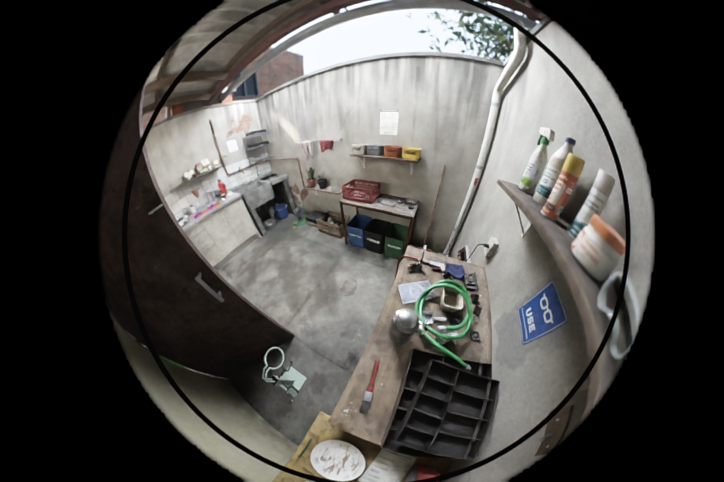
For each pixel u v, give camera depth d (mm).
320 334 1202
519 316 385
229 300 583
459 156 1276
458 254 1193
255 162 2145
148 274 210
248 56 529
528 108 447
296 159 2074
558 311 227
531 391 171
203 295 456
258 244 2140
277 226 2550
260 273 1695
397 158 1375
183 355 354
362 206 1646
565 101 186
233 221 1721
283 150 2102
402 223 2068
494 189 917
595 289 91
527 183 387
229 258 1796
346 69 1092
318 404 731
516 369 276
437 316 600
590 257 113
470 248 1194
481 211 1122
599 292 84
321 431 292
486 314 581
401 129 1343
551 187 274
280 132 1897
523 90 449
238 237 1850
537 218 254
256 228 2131
